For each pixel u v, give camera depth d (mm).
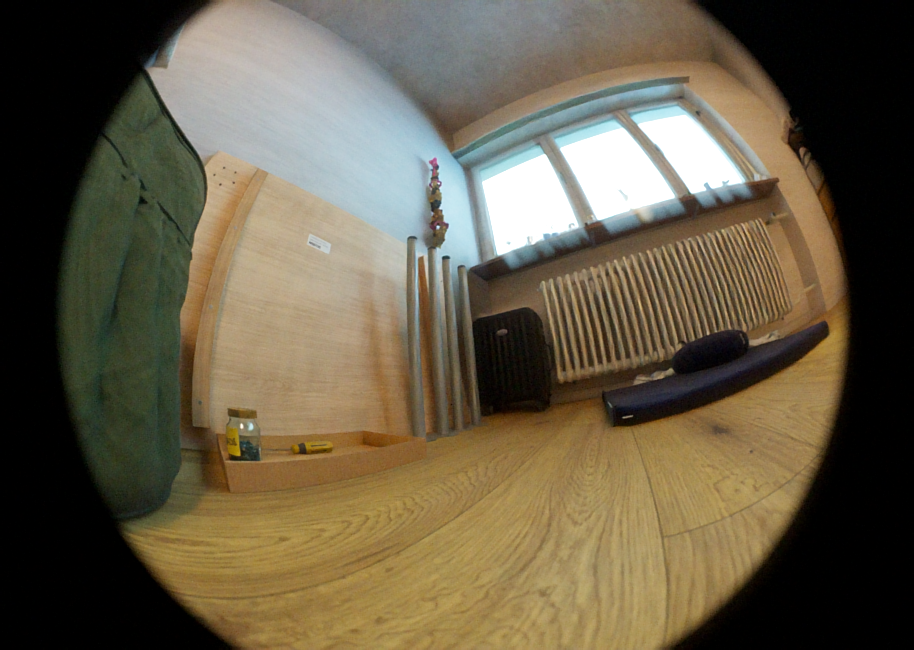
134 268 75
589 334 1181
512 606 66
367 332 763
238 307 434
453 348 933
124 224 52
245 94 443
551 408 1166
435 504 239
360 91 1074
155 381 88
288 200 626
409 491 282
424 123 1725
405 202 1226
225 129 413
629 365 1038
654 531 89
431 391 917
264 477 211
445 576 104
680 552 50
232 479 172
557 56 1237
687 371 616
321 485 273
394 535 164
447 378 1028
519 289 1703
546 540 135
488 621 56
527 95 1743
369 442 584
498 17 914
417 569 113
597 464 279
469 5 803
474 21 972
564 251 1466
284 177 644
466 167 2189
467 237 1774
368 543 144
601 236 1292
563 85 1515
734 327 671
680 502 104
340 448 525
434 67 1449
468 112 1980
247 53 358
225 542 72
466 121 2092
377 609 64
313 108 761
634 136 1240
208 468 199
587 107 1403
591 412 768
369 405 669
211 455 256
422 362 934
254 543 92
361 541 146
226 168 428
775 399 122
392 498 255
